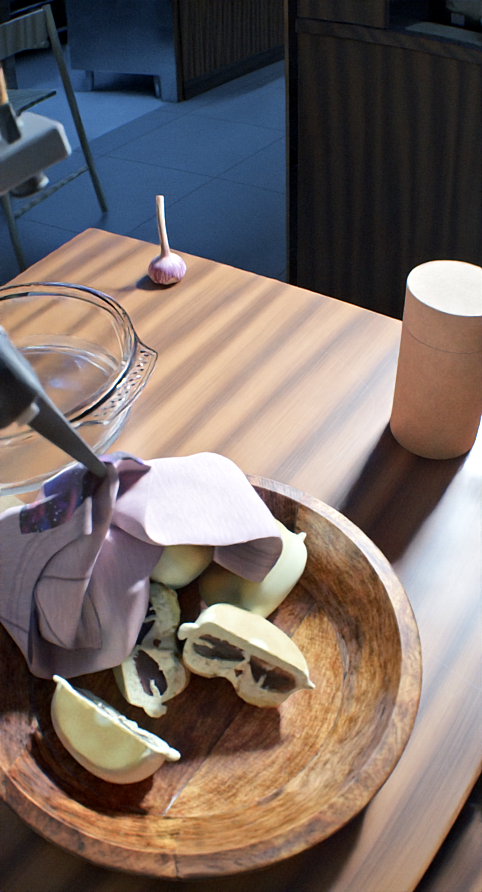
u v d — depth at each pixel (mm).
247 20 3626
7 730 411
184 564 455
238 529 454
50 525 435
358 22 1250
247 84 3700
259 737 441
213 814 395
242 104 3434
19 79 4181
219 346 746
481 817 670
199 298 810
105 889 377
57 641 439
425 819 409
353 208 1560
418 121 1338
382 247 1585
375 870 386
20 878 377
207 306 798
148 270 829
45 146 268
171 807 401
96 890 376
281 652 439
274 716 452
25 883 374
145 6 3164
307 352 736
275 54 4003
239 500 481
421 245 1526
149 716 451
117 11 3261
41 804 363
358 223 1579
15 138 264
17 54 4830
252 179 2746
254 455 637
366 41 1263
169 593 457
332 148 1487
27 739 417
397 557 557
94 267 867
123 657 430
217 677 472
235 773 423
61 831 352
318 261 1708
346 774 389
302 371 715
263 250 2343
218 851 347
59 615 431
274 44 3953
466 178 1364
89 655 456
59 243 2433
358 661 461
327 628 489
